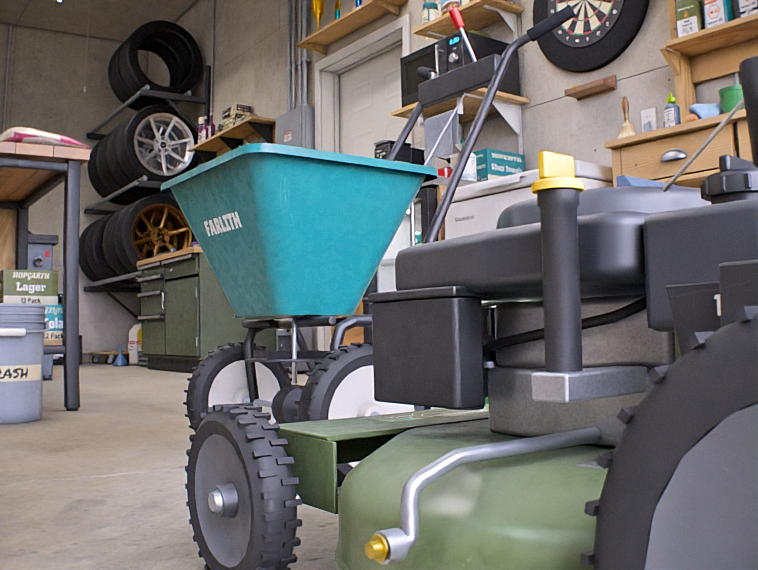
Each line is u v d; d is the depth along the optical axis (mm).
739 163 542
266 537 703
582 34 3399
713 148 2347
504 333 722
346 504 634
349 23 4796
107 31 7648
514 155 3650
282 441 746
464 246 689
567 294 551
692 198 619
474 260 676
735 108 527
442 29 3976
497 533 491
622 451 396
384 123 4878
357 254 1431
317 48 5145
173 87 6610
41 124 7415
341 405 1271
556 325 552
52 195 7455
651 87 3153
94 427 2216
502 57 1713
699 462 362
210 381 1620
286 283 1368
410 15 4468
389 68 4848
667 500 373
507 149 3828
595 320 618
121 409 2773
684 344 437
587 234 575
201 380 1610
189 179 1475
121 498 1237
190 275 5470
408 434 753
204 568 815
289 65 5524
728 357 345
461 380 685
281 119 5455
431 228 1520
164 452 1746
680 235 522
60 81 7546
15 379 2292
